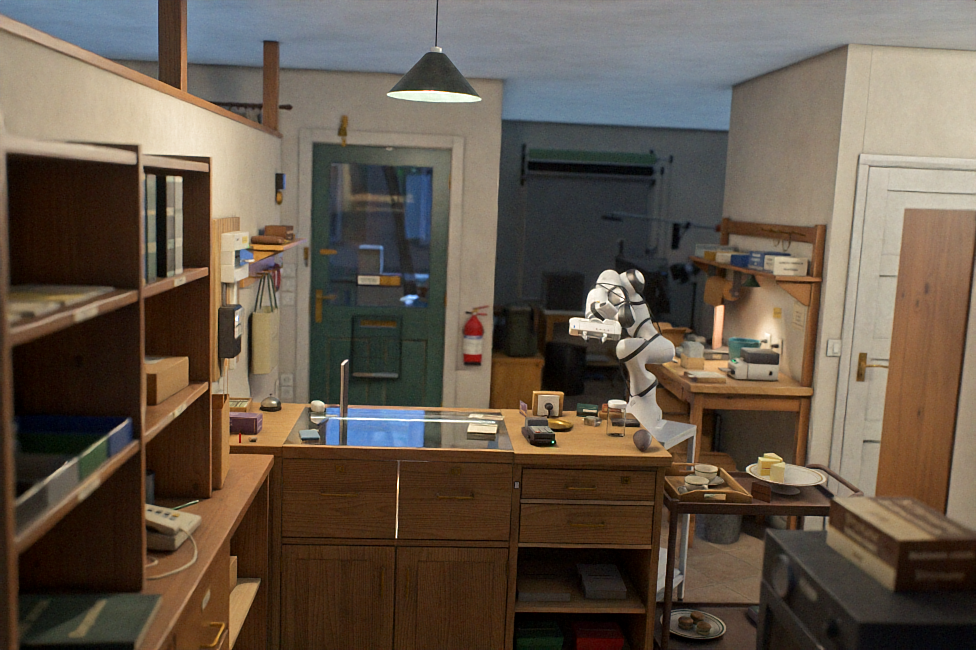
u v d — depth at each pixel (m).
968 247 1.990
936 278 2.111
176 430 2.588
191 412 2.584
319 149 6.361
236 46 5.405
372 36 4.859
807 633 1.754
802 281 4.703
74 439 1.790
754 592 4.323
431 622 3.238
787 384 4.827
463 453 3.161
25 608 1.850
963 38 4.230
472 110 6.386
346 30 4.713
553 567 3.554
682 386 5.018
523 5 3.923
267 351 4.493
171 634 1.855
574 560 3.726
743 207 5.910
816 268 4.688
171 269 2.228
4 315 1.301
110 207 1.892
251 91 6.275
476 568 3.221
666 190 9.810
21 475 1.645
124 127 2.596
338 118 6.336
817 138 4.814
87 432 1.938
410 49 5.239
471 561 3.220
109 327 1.926
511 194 9.712
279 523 3.158
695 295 9.988
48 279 1.904
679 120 8.858
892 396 2.291
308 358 6.552
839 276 4.645
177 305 2.541
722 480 3.627
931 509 1.845
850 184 4.584
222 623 2.267
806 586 1.765
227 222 3.889
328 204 6.416
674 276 9.733
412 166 6.428
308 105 6.312
